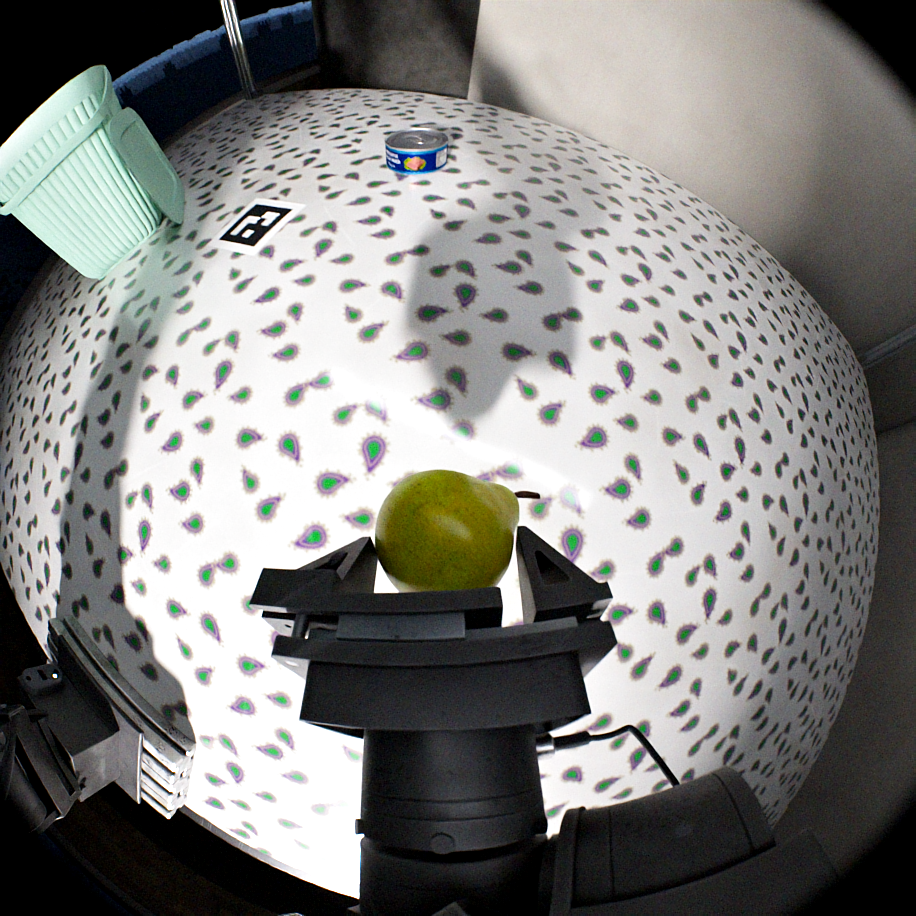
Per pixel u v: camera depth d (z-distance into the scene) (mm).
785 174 282
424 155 297
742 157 320
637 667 213
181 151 351
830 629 231
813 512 269
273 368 245
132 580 185
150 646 173
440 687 73
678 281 323
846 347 395
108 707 111
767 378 307
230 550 207
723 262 358
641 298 304
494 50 332
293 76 924
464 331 269
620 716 201
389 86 1152
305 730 178
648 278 315
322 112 383
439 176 328
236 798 142
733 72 166
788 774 164
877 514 295
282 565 210
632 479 251
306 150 337
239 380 240
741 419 283
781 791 154
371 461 235
